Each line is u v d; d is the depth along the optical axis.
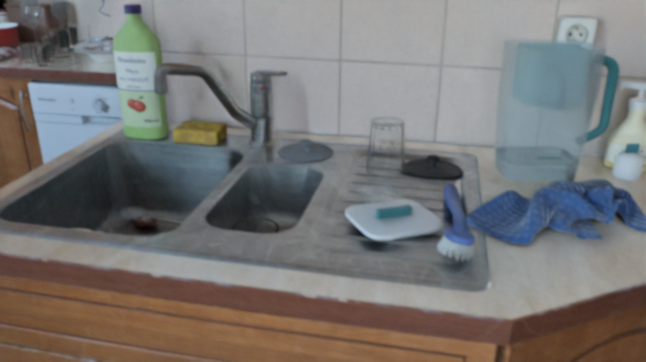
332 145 1.172
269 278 0.718
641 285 0.711
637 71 1.065
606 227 0.853
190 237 0.808
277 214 1.105
